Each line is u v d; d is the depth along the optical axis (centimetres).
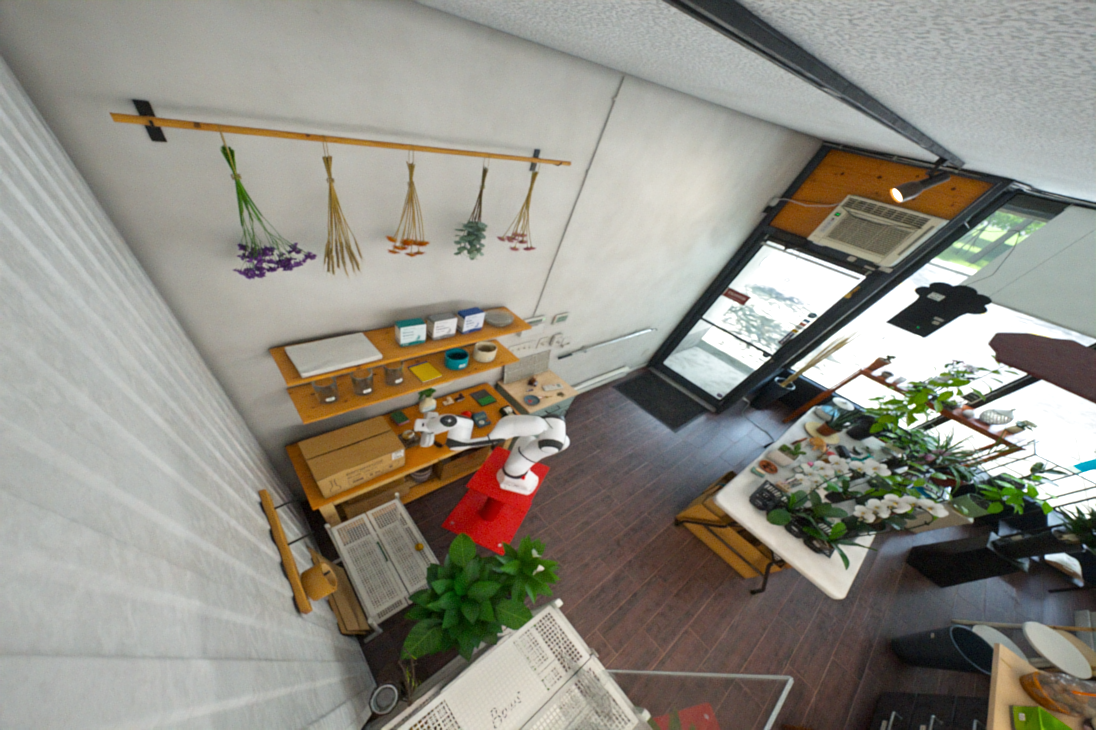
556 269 194.5
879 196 245.3
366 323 150.5
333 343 138.9
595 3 52.1
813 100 92.9
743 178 230.0
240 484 91.5
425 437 164.2
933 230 224.2
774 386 384.7
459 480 269.2
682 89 137.5
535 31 86.1
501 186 135.9
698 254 280.8
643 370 433.6
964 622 245.9
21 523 22.1
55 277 43.6
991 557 246.3
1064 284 260.3
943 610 257.6
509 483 192.5
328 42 81.9
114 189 81.0
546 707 98.5
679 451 335.9
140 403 50.8
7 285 33.6
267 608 62.5
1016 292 277.4
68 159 72.9
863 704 203.2
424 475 231.6
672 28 55.9
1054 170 122.2
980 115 66.5
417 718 92.3
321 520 228.4
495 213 143.9
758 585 247.3
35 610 21.2
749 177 233.3
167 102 75.6
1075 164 98.6
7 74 60.3
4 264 33.5
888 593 260.3
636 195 184.0
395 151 106.7
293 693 57.6
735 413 398.9
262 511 103.2
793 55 50.6
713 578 245.3
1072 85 41.1
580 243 188.7
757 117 187.1
